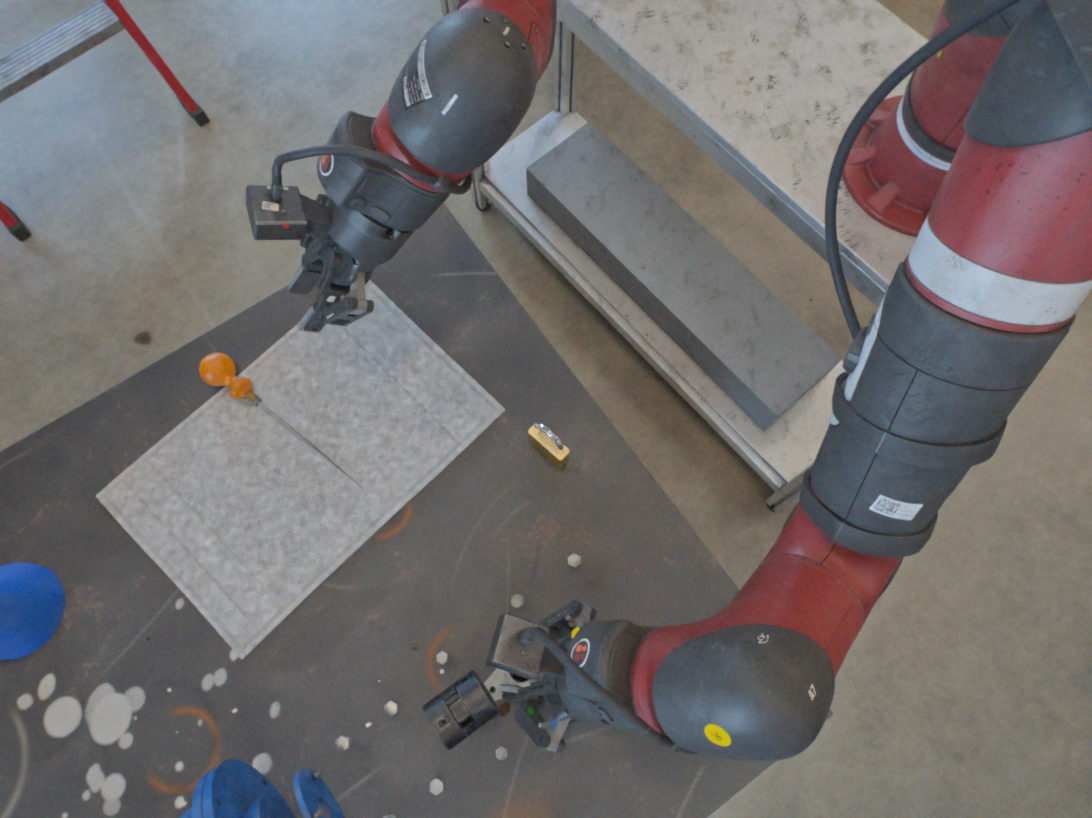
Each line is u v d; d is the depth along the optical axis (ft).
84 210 6.504
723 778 2.522
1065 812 5.012
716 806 2.497
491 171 6.018
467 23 1.795
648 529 2.782
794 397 5.053
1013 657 5.312
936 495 1.619
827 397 5.401
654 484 2.834
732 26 3.436
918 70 2.746
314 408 2.926
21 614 2.582
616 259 5.411
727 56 3.384
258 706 2.605
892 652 5.327
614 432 2.899
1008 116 1.149
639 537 2.773
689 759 2.541
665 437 5.830
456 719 2.123
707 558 2.747
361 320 3.041
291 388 2.953
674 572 2.733
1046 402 5.891
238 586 2.717
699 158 6.617
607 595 2.710
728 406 5.387
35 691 2.628
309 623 2.689
